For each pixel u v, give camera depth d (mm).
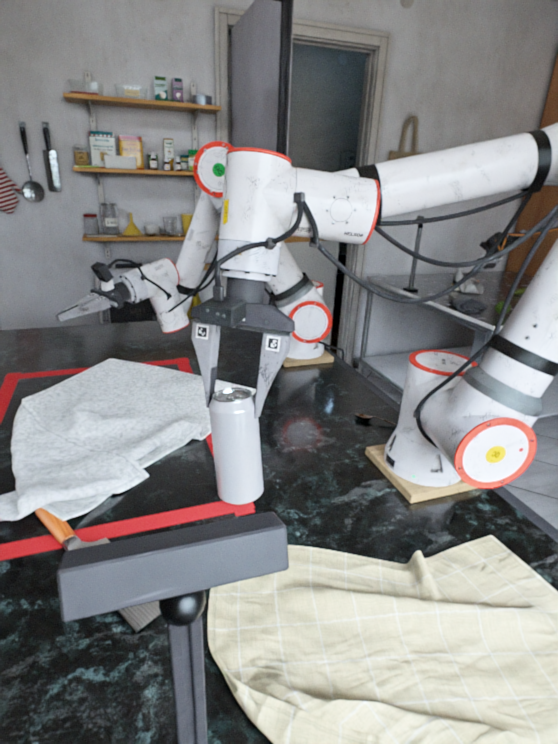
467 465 633
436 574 644
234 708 474
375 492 812
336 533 714
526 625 562
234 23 2310
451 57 2729
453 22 2653
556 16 2828
